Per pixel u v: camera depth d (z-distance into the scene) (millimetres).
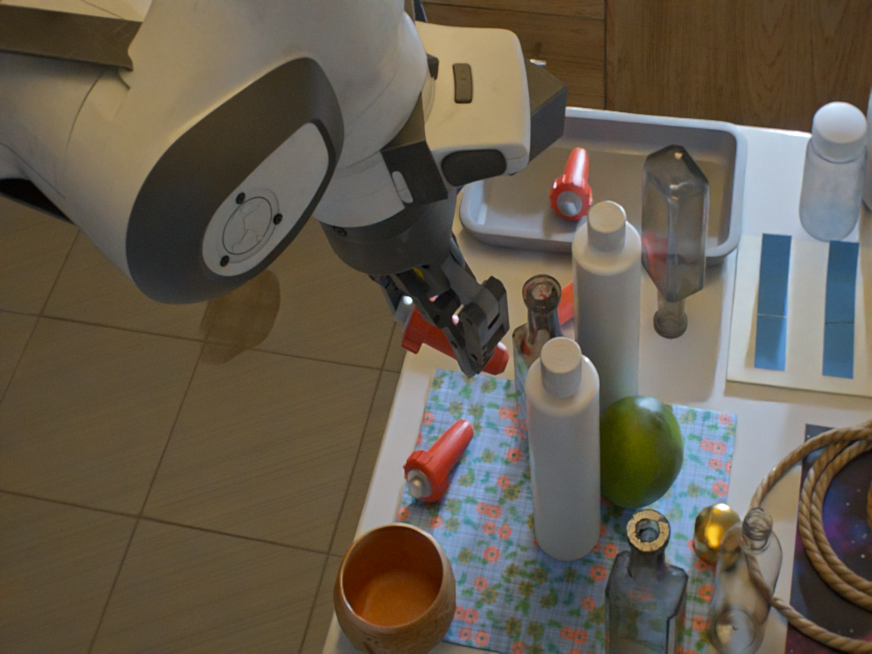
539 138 819
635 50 2266
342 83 650
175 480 2243
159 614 2110
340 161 692
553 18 2264
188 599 2120
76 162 621
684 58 2253
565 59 2312
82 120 618
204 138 601
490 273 1268
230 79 607
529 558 1100
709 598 1066
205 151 601
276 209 636
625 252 1047
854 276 1216
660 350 1203
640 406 1078
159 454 2275
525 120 718
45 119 633
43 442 2310
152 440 2292
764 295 1220
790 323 1202
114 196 608
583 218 1290
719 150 1314
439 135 707
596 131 1332
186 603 2117
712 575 1077
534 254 1276
